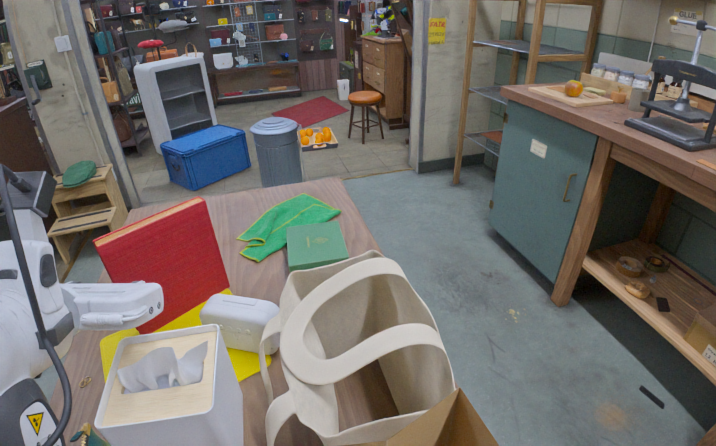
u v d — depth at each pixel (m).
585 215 1.456
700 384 1.277
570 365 1.426
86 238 2.337
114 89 3.264
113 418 0.370
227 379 0.468
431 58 2.573
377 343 0.350
